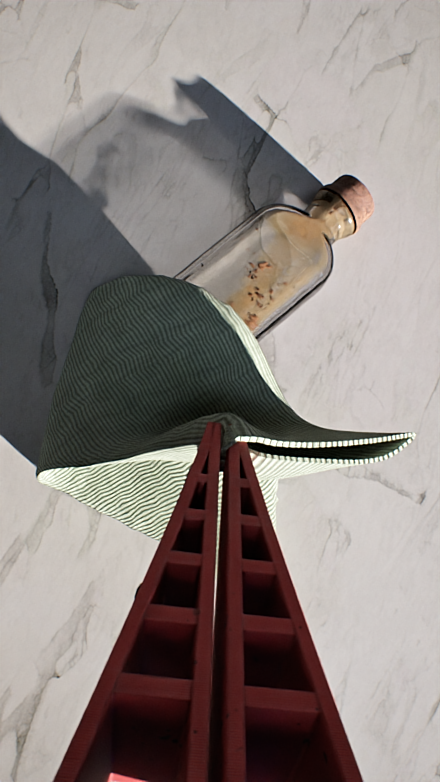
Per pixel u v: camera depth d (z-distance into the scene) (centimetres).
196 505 13.4
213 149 28.8
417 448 27.0
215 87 29.3
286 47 29.7
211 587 10.0
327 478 26.7
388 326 27.8
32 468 26.3
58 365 27.0
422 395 27.4
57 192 28.2
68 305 27.4
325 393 27.2
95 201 28.2
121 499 25.9
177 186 28.4
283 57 29.7
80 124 28.7
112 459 20.6
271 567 10.7
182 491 12.5
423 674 25.6
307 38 29.9
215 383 24.0
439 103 29.6
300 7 30.1
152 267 27.8
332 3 30.2
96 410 23.2
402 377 27.5
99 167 28.4
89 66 29.2
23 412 26.6
